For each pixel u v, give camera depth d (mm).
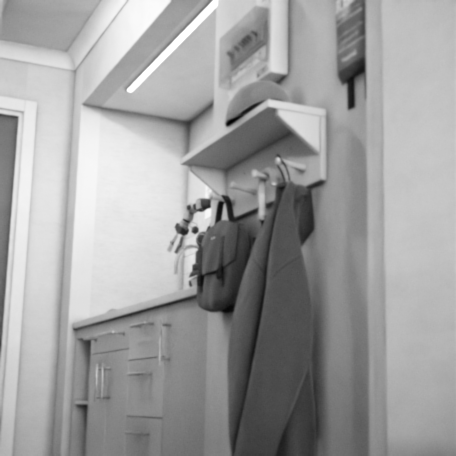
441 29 1630
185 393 3077
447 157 1574
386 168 1751
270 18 2504
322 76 2305
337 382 2080
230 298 2519
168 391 3234
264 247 2223
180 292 3169
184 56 4117
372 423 1780
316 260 2233
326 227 2204
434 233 1586
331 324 2133
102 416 3978
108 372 3962
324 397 2128
